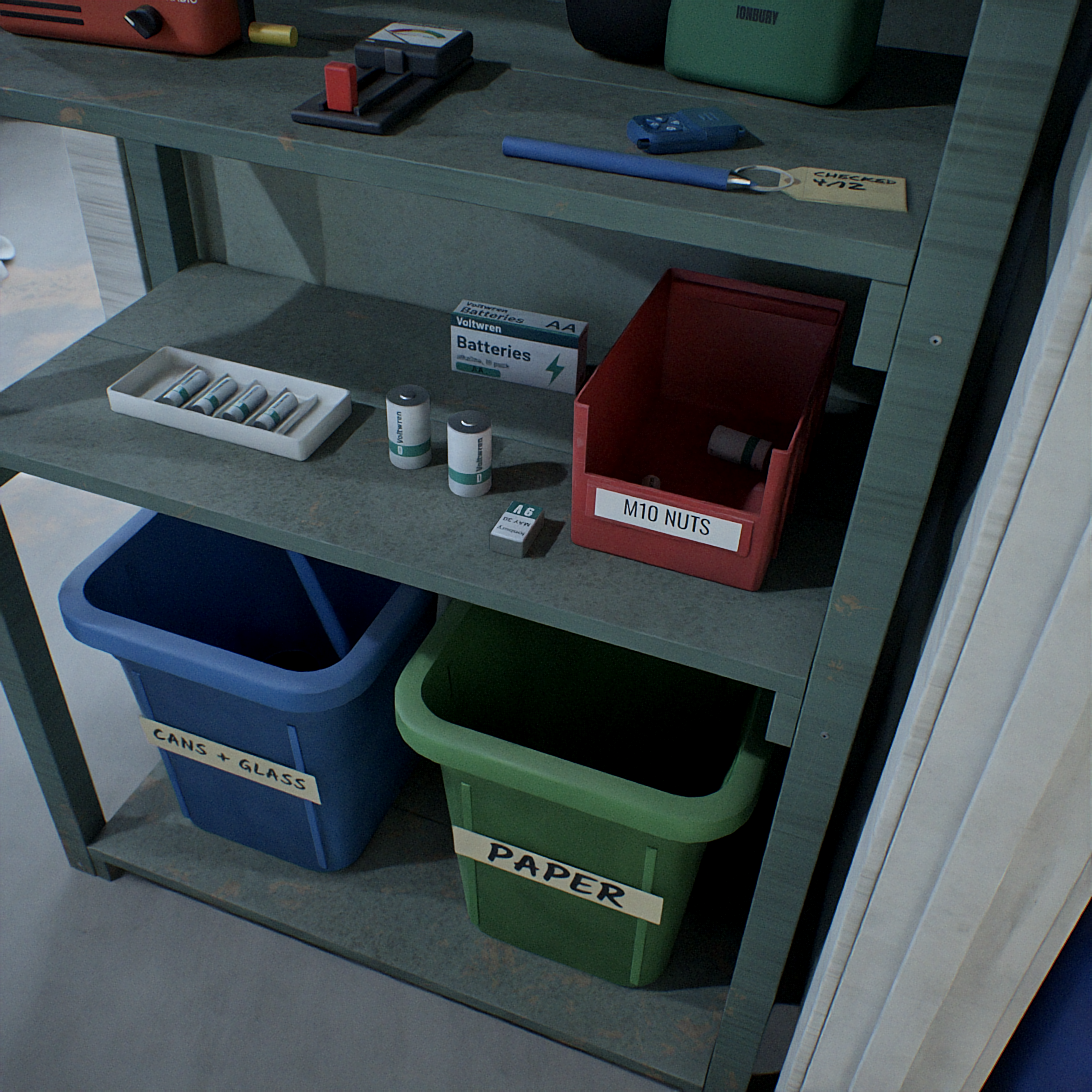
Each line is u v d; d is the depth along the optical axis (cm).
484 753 94.4
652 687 124.7
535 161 63.4
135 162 111.6
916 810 66.2
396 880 126.1
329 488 89.1
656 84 75.2
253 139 65.9
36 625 111.0
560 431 96.6
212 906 129.5
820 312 90.3
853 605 69.3
